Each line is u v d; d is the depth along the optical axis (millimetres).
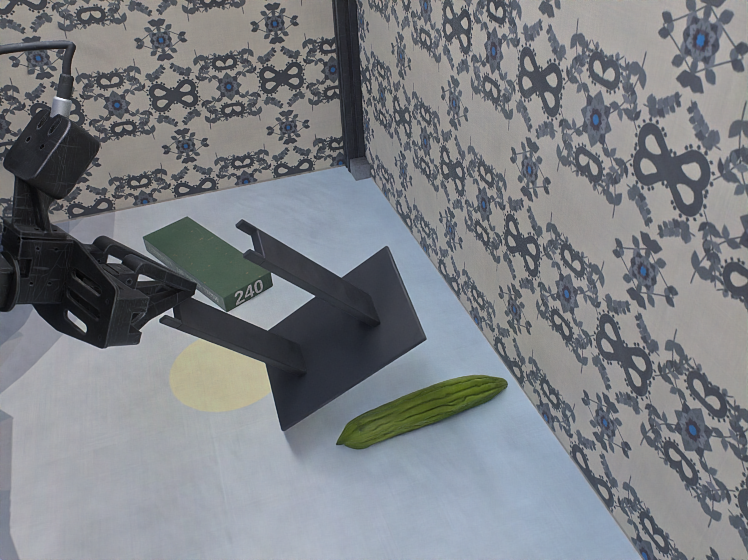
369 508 622
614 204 493
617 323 525
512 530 598
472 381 698
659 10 404
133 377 770
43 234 430
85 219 1051
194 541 602
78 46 913
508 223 668
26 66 906
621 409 549
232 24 963
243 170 1099
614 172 484
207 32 958
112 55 934
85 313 437
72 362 794
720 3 360
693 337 444
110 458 679
